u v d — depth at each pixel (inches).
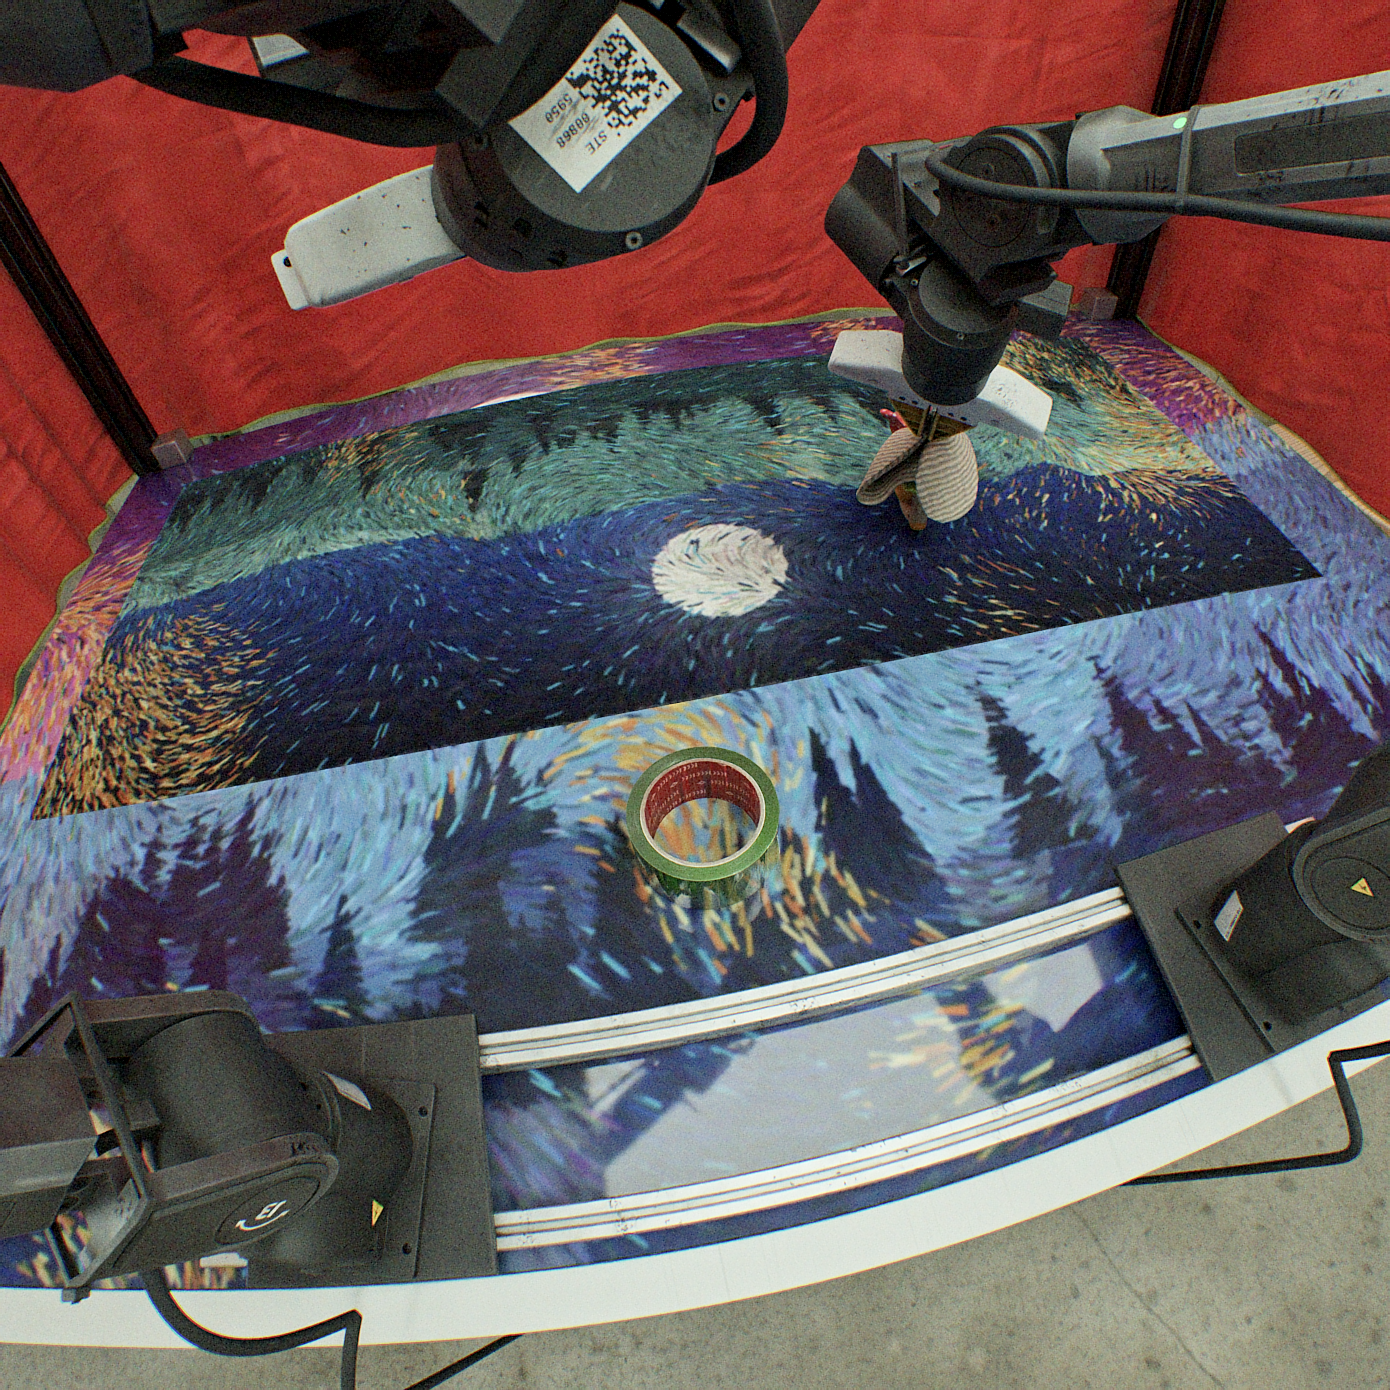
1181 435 28.39
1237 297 29.37
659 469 27.75
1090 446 27.82
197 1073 8.36
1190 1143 12.46
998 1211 12.22
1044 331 15.50
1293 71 21.92
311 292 7.73
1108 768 18.39
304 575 25.52
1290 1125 35.95
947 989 15.21
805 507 25.77
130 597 25.87
